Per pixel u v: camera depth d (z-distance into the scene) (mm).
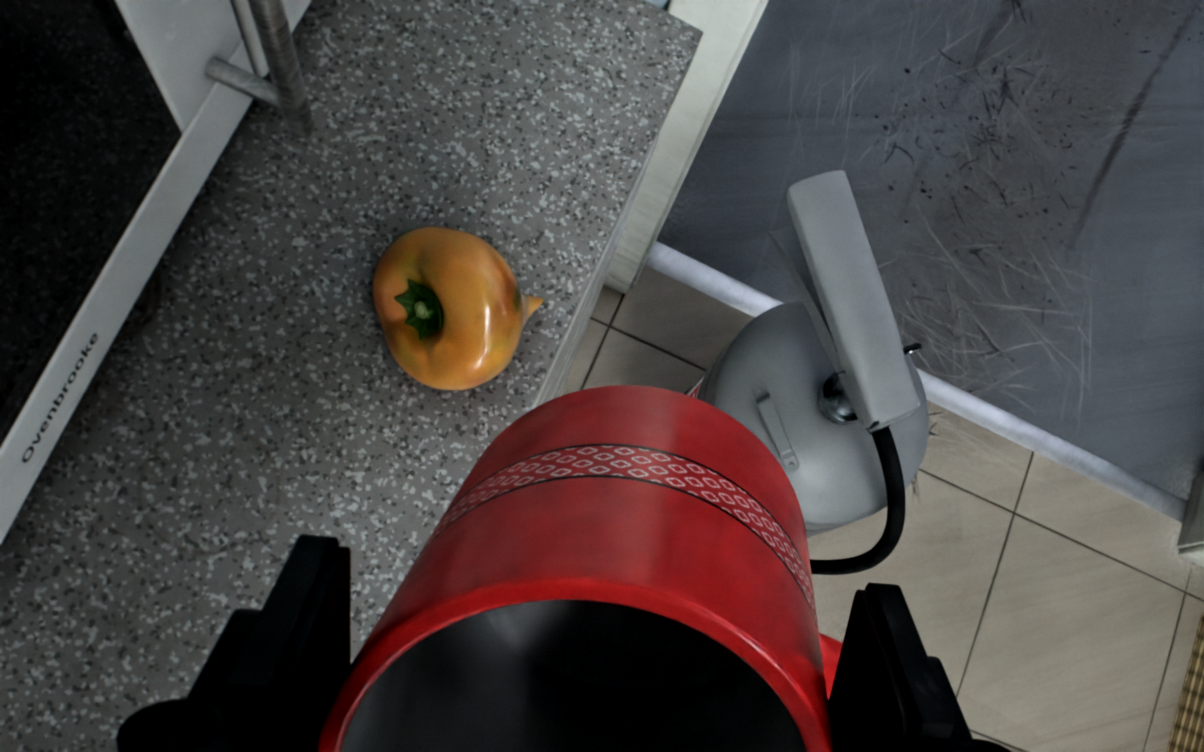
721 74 951
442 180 562
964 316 1703
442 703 213
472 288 490
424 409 541
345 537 519
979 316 1712
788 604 183
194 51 439
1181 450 1806
